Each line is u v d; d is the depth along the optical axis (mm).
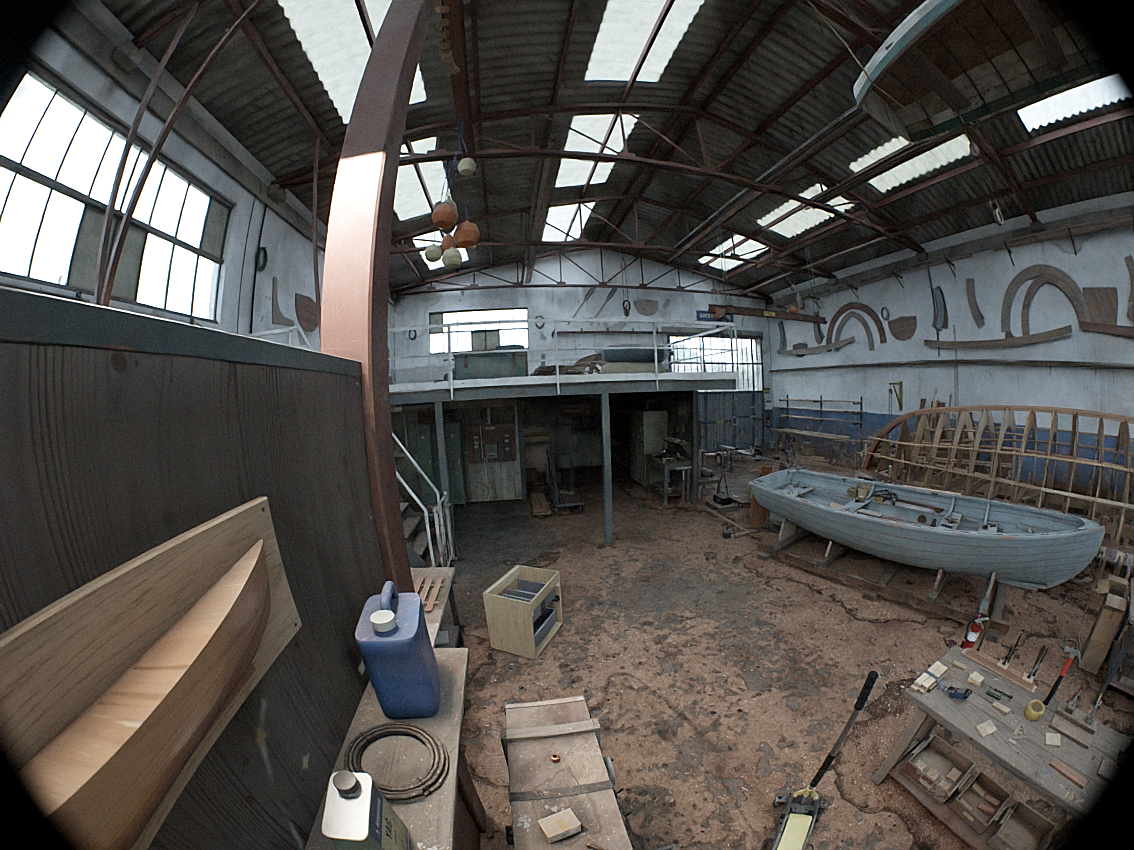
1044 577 1148
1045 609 1124
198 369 303
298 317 4749
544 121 4454
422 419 6953
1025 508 1676
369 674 535
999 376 3908
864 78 1289
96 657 81
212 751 168
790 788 1113
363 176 827
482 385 4718
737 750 1526
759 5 1931
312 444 612
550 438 10417
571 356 11007
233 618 249
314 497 601
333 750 410
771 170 4057
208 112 1698
